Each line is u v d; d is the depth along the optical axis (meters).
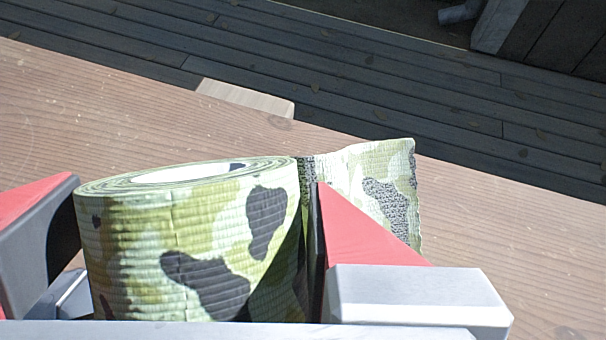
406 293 0.057
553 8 1.454
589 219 0.257
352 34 1.659
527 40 1.572
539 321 0.213
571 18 1.465
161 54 1.454
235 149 0.261
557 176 1.299
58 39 1.443
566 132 1.429
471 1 1.613
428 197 0.254
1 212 0.078
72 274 0.190
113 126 0.262
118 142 0.255
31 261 0.082
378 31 1.686
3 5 1.524
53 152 0.245
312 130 0.278
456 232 0.241
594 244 0.246
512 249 0.238
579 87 1.593
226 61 1.471
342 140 0.276
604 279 0.232
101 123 0.262
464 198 0.257
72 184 0.095
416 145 1.317
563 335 0.210
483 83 1.549
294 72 1.474
